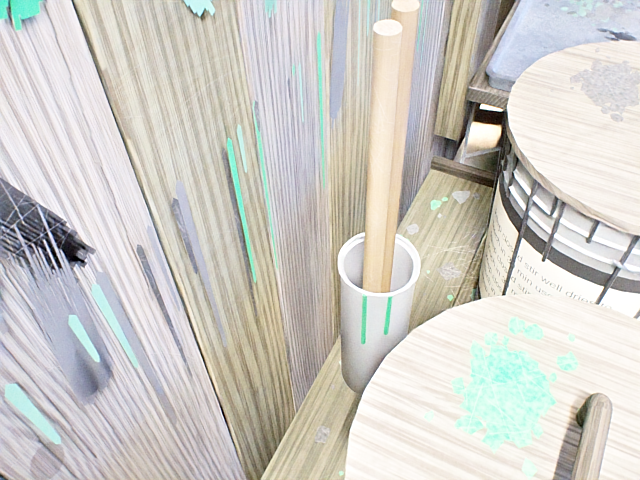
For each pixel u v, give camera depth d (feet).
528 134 2.129
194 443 2.119
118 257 1.363
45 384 1.280
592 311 1.665
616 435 1.446
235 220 1.814
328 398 2.879
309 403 2.866
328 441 2.748
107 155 1.217
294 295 2.568
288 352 2.773
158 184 1.411
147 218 1.415
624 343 1.601
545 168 2.021
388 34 1.475
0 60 0.927
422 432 1.464
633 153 2.054
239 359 2.243
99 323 1.381
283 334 2.657
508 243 2.436
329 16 1.959
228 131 1.620
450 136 3.992
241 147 1.697
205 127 1.511
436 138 4.221
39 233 1.111
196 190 1.572
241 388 2.365
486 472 1.400
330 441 2.747
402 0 1.572
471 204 3.637
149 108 1.289
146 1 1.173
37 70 0.995
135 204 1.355
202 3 1.320
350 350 2.617
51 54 1.010
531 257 2.312
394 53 1.515
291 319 2.640
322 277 2.852
